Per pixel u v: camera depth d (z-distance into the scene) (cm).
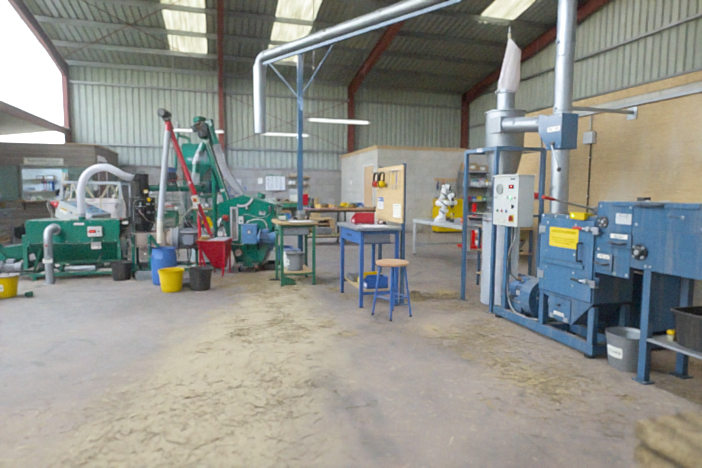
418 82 1744.6
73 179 1182.2
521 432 229.6
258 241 669.8
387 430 230.7
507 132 455.3
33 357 328.2
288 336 378.1
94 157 1198.5
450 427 234.1
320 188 1687.1
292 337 376.7
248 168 1605.7
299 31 1339.9
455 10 1268.5
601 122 454.3
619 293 334.1
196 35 1314.4
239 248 687.0
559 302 358.9
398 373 303.6
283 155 1666.7
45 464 200.2
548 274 369.8
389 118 1772.4
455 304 489.6
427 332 392.0
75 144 1183.2
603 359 331.8
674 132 382.2
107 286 573.4
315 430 230.2
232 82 1593.2
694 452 144.3
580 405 258.7
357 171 1509.1
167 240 662.1
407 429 231.8
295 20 1269.9
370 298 518.0
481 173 1424.3
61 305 477.1
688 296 294.7
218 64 1419.1
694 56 979.1
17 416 242.5
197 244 639.4
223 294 533.1
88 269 623.1
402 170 473.4
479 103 1777.1
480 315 449.0
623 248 302.6
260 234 668.0
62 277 630.7
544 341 371.3
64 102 1426.0
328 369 309.6
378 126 1765.7
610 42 1182.3
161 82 1528.0
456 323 420.9
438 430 231.0
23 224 1132.1
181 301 497.9
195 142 1575.6
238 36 1347.7
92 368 308.6
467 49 1505.8
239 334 382.3
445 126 1844.6
